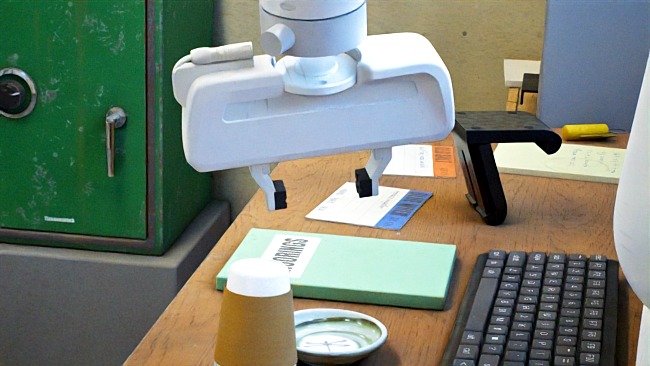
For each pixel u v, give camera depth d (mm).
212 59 963
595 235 1449
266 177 1022
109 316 2678
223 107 968
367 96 989
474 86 2899
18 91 2599
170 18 2596
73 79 2602
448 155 1745
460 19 2866
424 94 994
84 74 2596
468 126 1452
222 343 1000
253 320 985
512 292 1212
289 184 1601
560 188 1620
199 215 2940
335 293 1234
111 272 2651
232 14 2947
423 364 1106
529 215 1511
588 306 1175
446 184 1622
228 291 994
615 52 1954
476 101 2907
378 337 1111
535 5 2832
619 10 1937
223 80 959
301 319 1144
